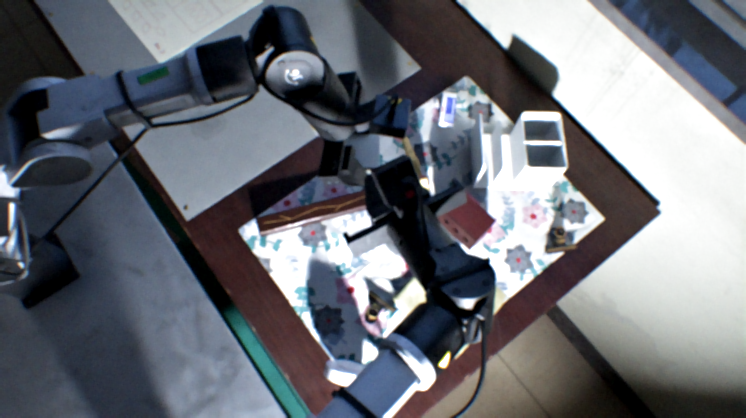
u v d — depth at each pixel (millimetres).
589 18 817
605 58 838
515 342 1571
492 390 1523
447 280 503
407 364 467
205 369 795
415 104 971
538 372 1544
